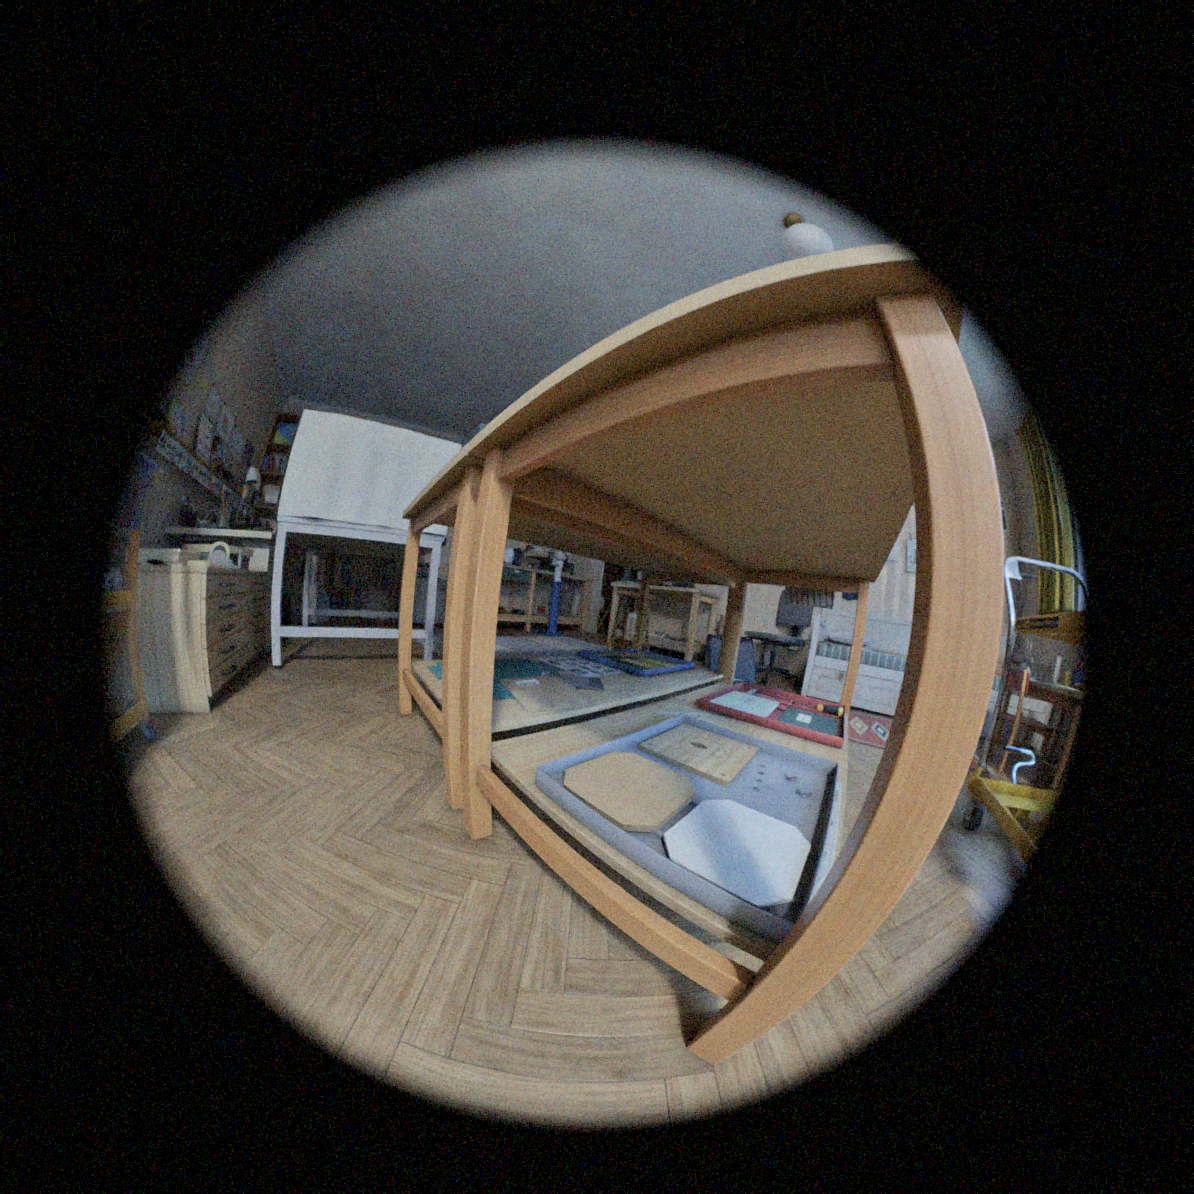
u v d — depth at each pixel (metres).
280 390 1.581
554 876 0.451
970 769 0.667
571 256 0.983
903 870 0.086
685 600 3.600
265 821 0.332
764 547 0.851
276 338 0.994
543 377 2.277
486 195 0.508
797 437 0.287
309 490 1.059
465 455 0.472
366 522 1.329
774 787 0.458
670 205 0.575
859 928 0.093
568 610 4.763
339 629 1.328
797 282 0.097
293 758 0.554
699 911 0.223
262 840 0.289
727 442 0.347
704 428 0.327
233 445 1.124
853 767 0.876
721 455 0.386
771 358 0.152
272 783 0.435
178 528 0.653
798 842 0.295
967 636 0.081
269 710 0.721
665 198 0.537
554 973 0.260
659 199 0.548
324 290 0.802
